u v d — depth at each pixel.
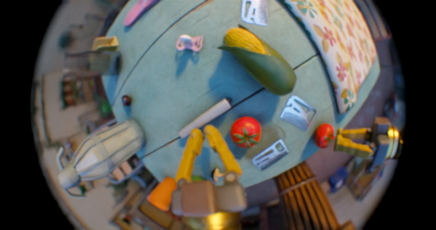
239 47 0.135
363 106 0.592
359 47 0.091
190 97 0.221
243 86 0.198
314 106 0.178
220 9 0.168
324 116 0.176
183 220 0.067
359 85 0.121
